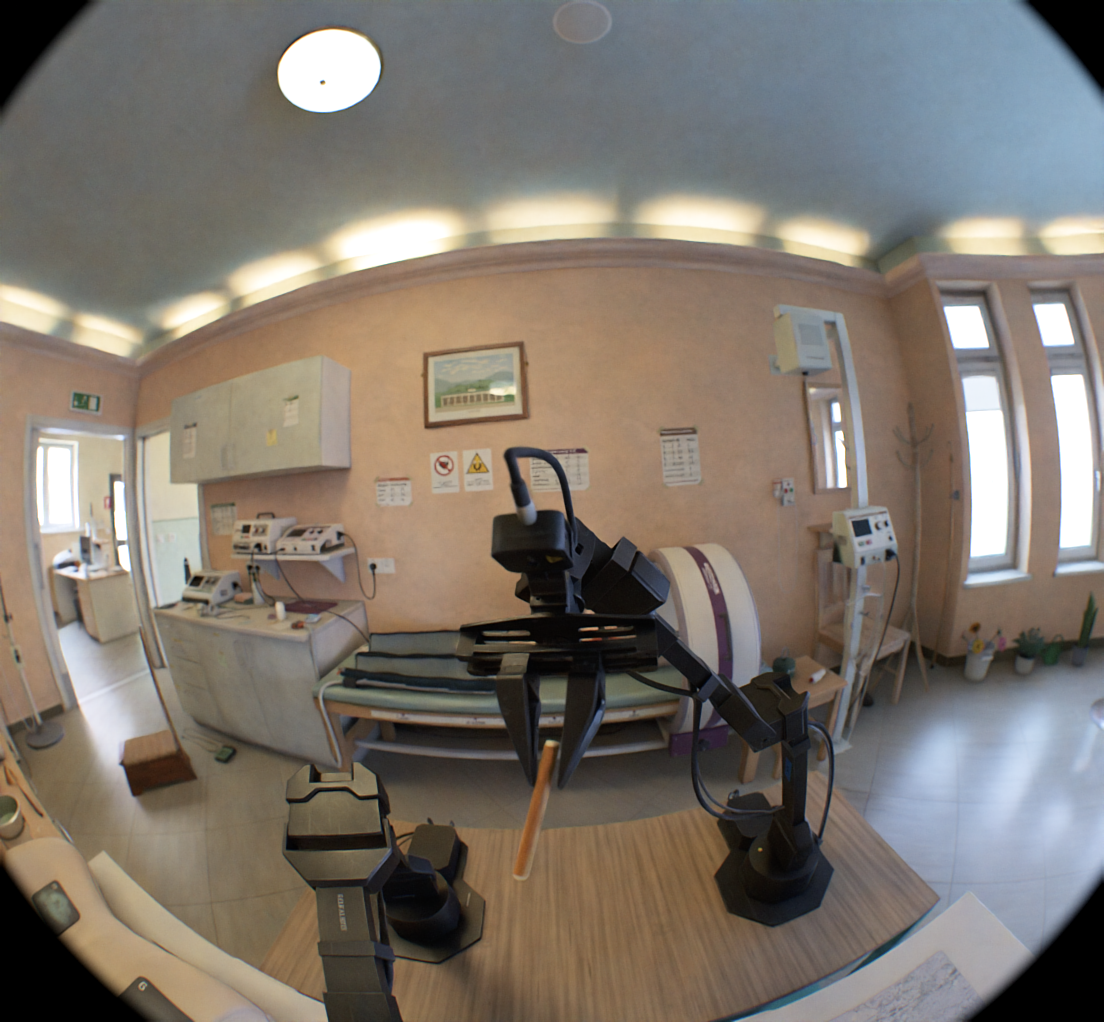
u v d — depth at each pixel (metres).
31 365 0.762
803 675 1.384
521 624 0.270
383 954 0.110
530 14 0.609
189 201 0.948
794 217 1.690
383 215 1.634
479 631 0.281
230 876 0.553
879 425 1.934
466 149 1.276
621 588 0.335
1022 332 1.093
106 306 1.239
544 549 0.221
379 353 1.955
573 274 1.947
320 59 0.558
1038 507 1.121
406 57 0.713
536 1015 0.163
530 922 0.346
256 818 0.925
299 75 0.586
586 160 1.415
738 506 1.942
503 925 0.338
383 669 1.463
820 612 1.813
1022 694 0.830
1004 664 1.155
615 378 1.946
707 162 1.369
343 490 1.957
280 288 1.961
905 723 1.224
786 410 1.939
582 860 0.488
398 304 1.954
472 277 1.951
